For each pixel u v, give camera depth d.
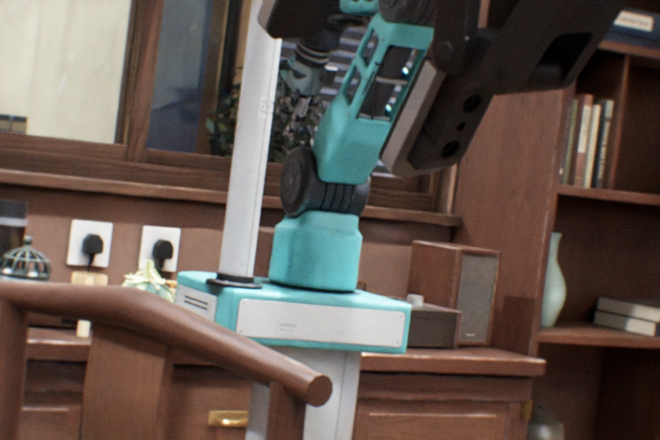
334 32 3.103
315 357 2.952
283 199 3.044
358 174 2.976
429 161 0.518
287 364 1.755
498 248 4.076
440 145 0.515
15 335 2.194
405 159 0.523
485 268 3.924
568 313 4.437
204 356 1.850
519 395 3.829
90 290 2.034
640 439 4.406
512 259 4.038
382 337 2.944
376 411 3.620
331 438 2.975
